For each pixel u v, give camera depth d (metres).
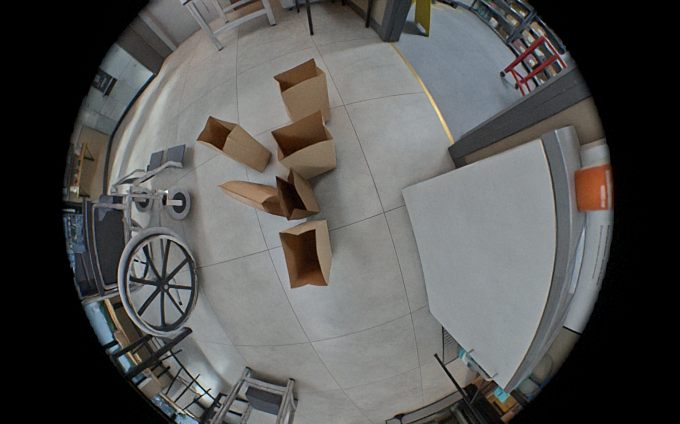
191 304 0.651
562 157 0.067
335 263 0.790
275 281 0.785
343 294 0.783
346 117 0.821
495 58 0.879
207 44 0.871
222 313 0.772
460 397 0.582
